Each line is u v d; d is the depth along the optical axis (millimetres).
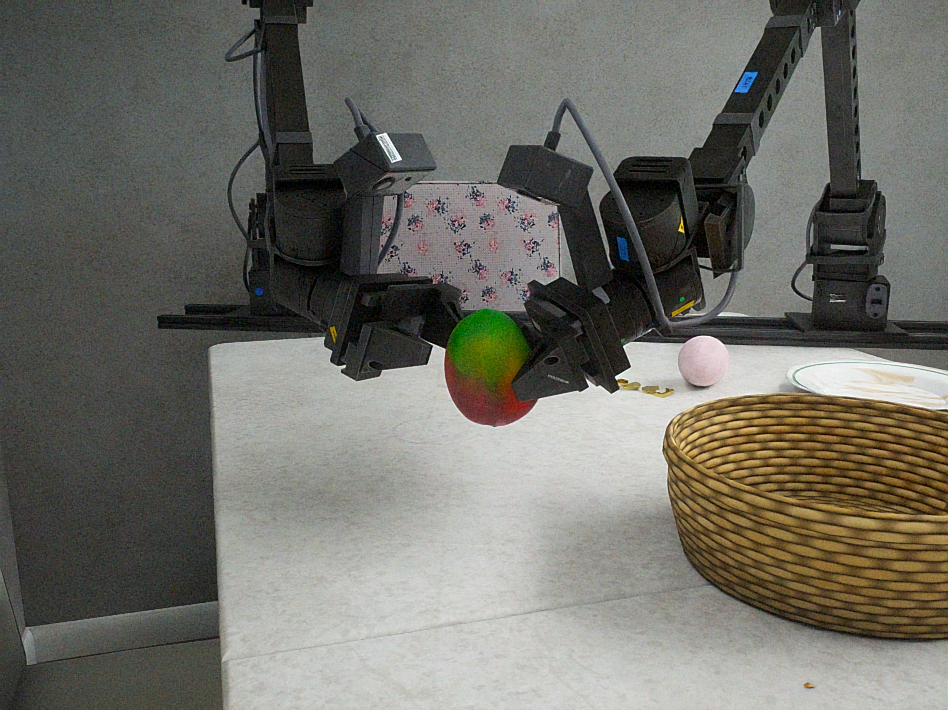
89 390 1771
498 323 670
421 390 1057
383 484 769
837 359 1107
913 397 1008
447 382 683
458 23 1990
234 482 773
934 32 2342
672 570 614
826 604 525
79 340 1745
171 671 1010
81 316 1736
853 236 1229
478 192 1749
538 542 657
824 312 1283
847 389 1041
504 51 2033
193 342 1807
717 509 556
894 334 1246
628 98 2143
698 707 466
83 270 1718
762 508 522
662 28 2127
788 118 2277
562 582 598
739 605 568
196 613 1924
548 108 2092
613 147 2160
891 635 523
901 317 2521
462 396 668
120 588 1879
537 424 930
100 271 1727
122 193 1707
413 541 659
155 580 1896
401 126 2005
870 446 712
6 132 1628
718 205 715
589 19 2072
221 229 1773
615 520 695
